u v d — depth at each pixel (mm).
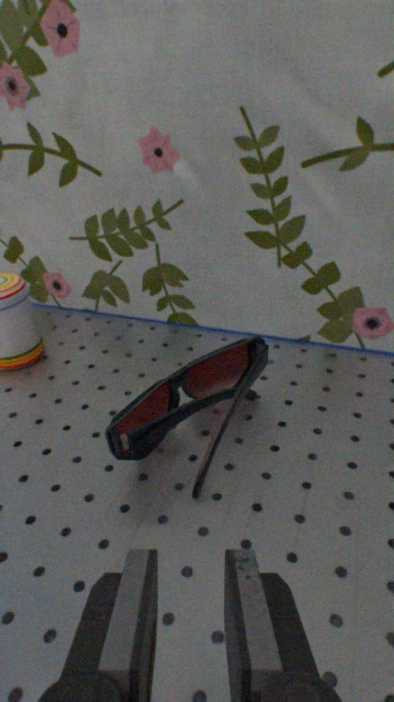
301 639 82
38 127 383
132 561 99
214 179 355
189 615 215
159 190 376
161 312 447
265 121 319
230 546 244
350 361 381
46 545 250
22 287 376
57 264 460
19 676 197
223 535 249
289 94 305
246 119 323
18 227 451
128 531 255
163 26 309
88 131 369
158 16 306
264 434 314
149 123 348
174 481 283
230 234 375
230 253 385
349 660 195
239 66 306
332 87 294
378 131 298
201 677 193
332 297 374
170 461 298
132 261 425
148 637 86
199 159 350
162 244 404
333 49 283
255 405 340
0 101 382
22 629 214
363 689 186
